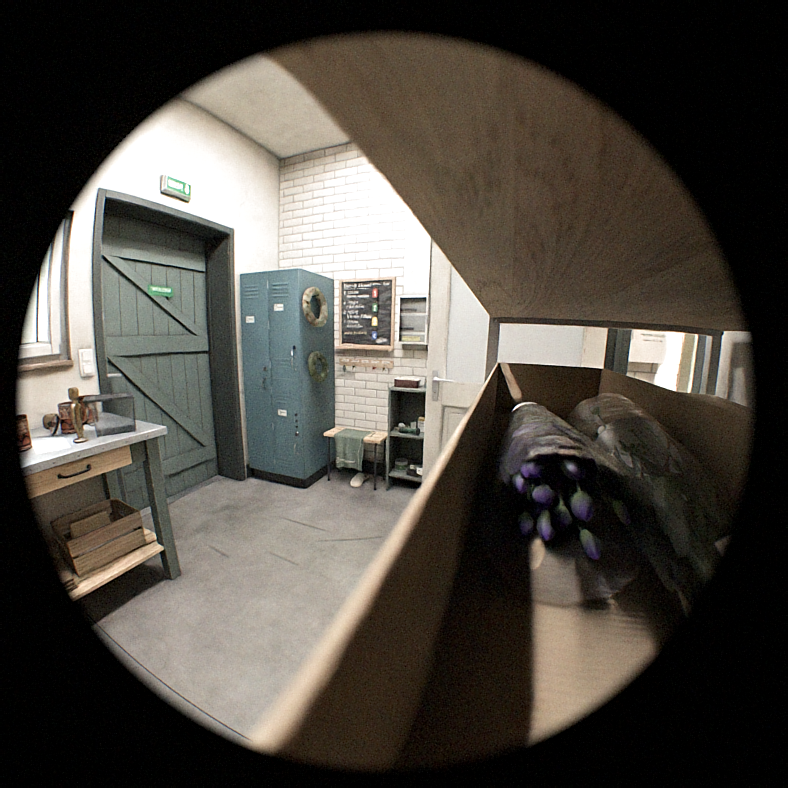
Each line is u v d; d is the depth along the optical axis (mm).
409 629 91
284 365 2568
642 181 92
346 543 2030
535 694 135
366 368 2930
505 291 364
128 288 2007
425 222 156
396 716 90
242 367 2764
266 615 1433
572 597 199
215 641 1257
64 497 1510
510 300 440
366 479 2975
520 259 218
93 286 1573
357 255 2772
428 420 2116
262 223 2780
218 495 2570
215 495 2566
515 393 751
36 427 1356
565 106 64
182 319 2425
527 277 278
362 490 2758
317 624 1404
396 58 54
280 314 2499
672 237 138
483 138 83
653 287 267
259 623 1383
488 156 93
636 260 190
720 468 243
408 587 84
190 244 2415
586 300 391
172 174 1907
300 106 2093
